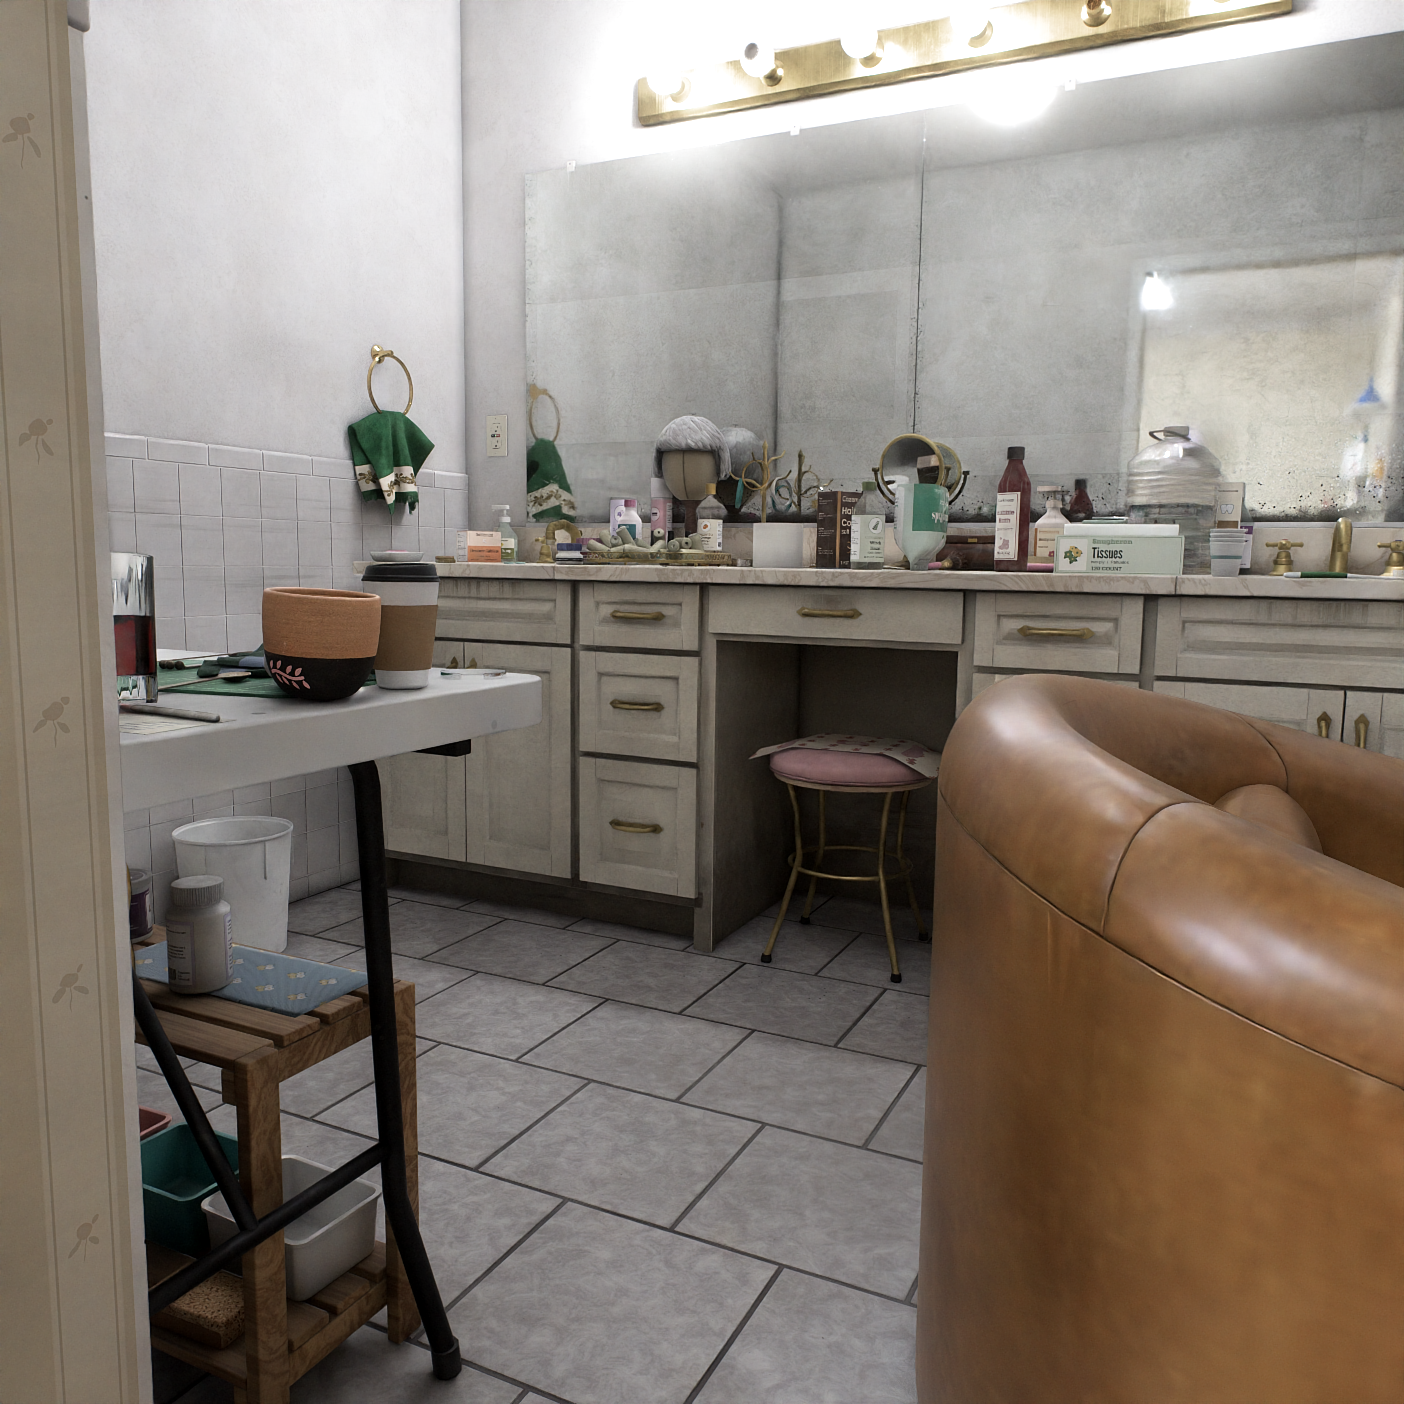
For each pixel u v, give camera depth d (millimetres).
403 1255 1160
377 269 2924
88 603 540
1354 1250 676
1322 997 679
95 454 538
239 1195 994
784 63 2718
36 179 504
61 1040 542
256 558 2623
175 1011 1139
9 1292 527
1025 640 2099
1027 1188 862
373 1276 1221
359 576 2926
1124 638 2015
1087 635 2041
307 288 2718
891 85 2646
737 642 2525
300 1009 1135
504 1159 1616
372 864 1085
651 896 2530
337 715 849
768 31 2762
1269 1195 704
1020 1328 876
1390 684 1842
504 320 3184
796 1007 2180
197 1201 1238
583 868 2580
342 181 2796
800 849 2422
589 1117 1741
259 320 2597
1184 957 735
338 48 2755
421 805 2773
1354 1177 673
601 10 2953
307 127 2685
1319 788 1246
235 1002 1152
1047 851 835
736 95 2780
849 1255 1404
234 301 2532
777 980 2319
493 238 3172
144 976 1217
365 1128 1696
